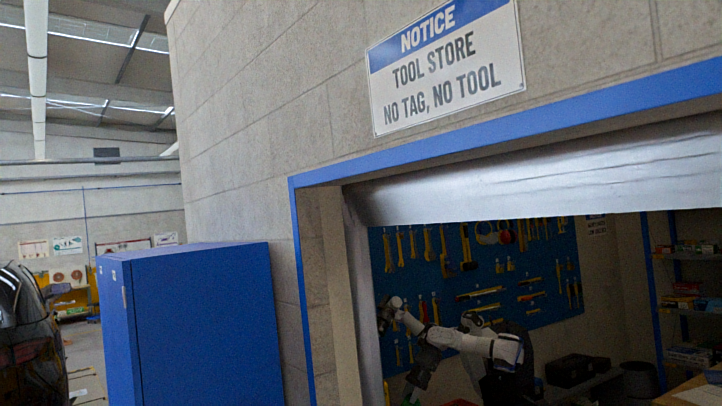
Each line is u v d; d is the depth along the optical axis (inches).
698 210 152.89
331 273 59.93
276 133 61.42
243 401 60.96
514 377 88.45
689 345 150.35
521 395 90.07
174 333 57.31
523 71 30.14
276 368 63.53
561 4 27.75
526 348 89.47
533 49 29.50
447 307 130.29
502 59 31.40
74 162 351.48
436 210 50.27
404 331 122.35
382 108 42.48
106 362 80.03
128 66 343.14
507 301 142.41
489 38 32.15
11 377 128.42
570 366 141.90
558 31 28.04
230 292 61.12
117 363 66.49
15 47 306.38
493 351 72.68
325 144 51.35
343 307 60.46
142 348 55.40
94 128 491.99
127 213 505.01
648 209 33.13
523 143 34.08
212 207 86.40
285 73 57.99
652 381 154.40
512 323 95.25
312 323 58.10
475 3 32.91
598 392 158.34
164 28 283.57
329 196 60.58
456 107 35.11
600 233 170.02
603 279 169.06
